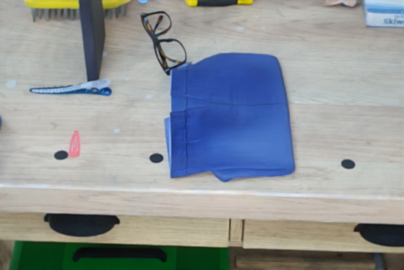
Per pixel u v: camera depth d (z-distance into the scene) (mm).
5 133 1090
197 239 1169
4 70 1185
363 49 1231
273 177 1038
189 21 1276
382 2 1271
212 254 1524
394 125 1111
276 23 1275
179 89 1110
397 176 1042
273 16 1288
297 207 1034
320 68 1197
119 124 1106
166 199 1031
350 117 1121
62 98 1142
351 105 1139
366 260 1722
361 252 1764
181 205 1038
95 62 1144
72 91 1148
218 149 1042
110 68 1191
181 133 1067
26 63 1197
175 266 1504
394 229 1114
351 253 1762
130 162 1054
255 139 1059
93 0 1107
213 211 1044
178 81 1119
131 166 1049
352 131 1101
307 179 1037
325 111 1130
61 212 1055
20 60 1201
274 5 1310
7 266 1746
